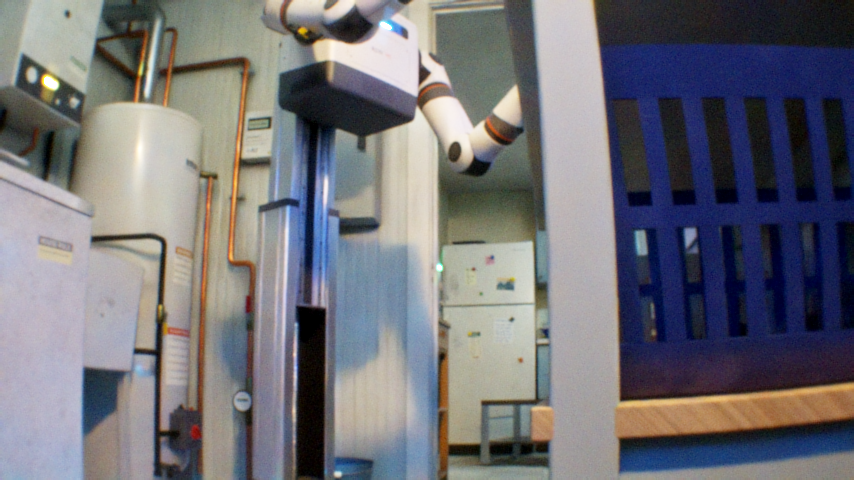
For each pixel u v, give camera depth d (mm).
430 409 2545
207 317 2796
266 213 1651
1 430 1257
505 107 1478
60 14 2174
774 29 687
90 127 2474
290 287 1576
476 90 4326
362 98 1552
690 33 718
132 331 2129
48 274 1466
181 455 2404
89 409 2226
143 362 2317
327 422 1598
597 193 388
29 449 1338
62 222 1525
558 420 367
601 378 367
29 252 1402
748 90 435
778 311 724
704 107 917
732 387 416
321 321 1686
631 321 434
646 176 1237
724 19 680
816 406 338
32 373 1382
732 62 437
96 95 2838
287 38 1609
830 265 412
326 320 1644
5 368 1294
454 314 5605
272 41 3004
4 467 1248
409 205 2703
